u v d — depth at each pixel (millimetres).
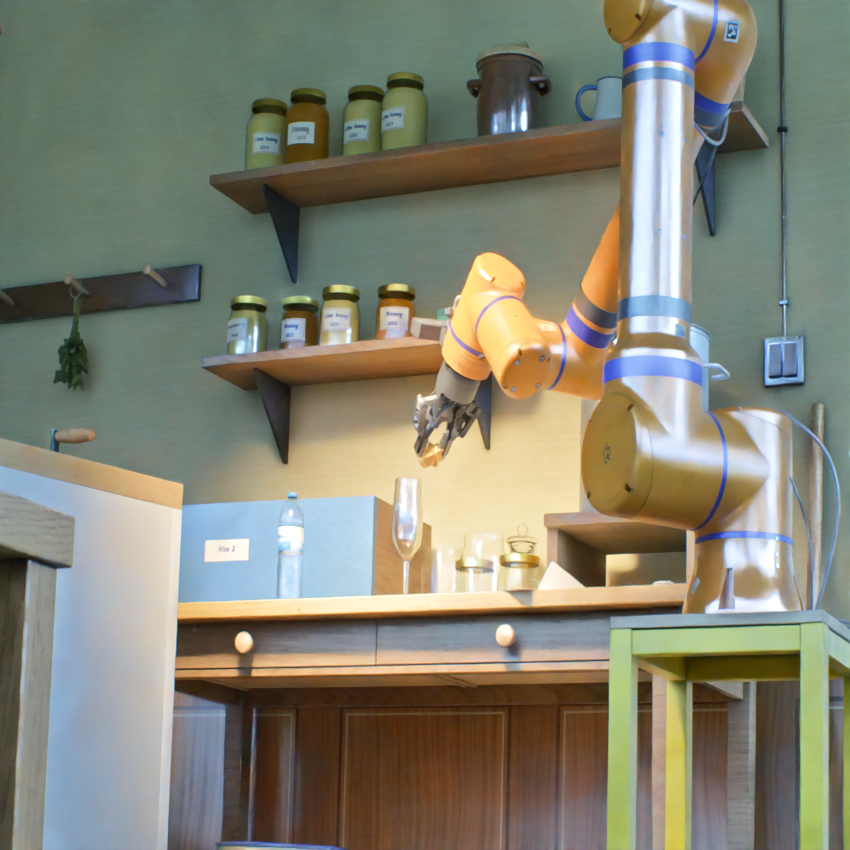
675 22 3180
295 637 3746
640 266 3125
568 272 4225
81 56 4886
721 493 3109
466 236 4344
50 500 3299
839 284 3965
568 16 4325
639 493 3041
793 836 3825
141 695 3403
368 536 3930
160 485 3478
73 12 4920
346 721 4277
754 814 3815
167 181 4711
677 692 3352
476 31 4417
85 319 4748
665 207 3132
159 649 3442
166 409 4606
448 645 3608
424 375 4333
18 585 1772
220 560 4053
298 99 4457
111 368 4692
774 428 3170
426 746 4188
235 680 4149
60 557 1798
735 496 3125
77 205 4815
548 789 4056
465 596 3558
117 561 3392
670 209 3133
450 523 4248
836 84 4035
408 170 4288
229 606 3763
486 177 4308
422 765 4185
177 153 4712
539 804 4059
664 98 3158
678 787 3324
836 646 3048
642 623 3083
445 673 3619
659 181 3138
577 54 4300
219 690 4226
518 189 4308
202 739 4423
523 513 4180
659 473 3043
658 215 3129
